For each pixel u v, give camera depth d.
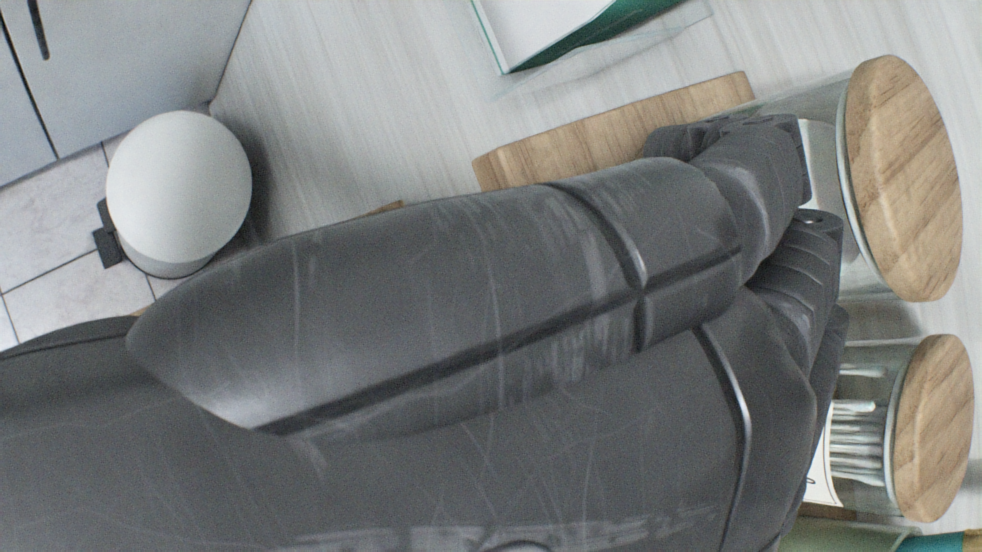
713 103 0.290
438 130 0.587
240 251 1.367
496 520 0.055
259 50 0.917
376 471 0.054
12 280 1.116
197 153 0.970
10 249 1.116
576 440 0.059
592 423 0.060
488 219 0.060
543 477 0.057
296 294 0.054
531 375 0.058
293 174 0.989
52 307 1.159
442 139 0.587
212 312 0.054
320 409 0.052
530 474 0.057
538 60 0.355
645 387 0.062
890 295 0.283
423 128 0.607
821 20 0.258
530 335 0.057
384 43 0.604
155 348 0.052
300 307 0.054
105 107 0.977
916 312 0.272
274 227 1.209
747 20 0.293
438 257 0.057
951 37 0.204
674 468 0.061
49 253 1.161
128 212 0.921
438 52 0.536
